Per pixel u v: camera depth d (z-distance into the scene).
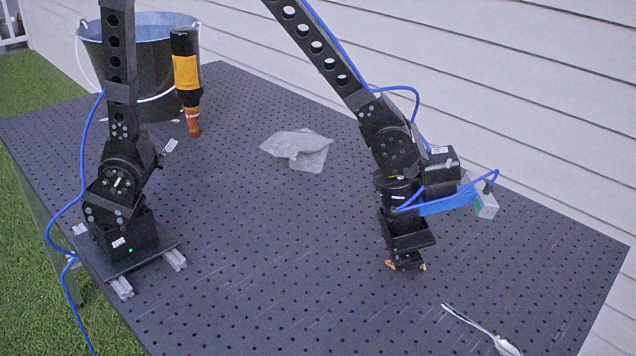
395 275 0.728
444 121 1.130
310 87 1.440
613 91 0.817
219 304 0.663
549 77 0.898
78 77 3.271
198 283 0.696
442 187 0.622
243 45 1.624
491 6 0.931
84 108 1.227
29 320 1.475
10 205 2.036
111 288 0.677
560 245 0.803
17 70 3.565
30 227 1.910
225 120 1.188
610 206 0.897
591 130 0.876
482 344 0.616
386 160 0.595
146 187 0.912
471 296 0.693
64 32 3.157
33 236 1.862
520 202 0.918
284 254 0.761
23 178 1.212
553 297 0.693
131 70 0.566
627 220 0.878
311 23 0.513
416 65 1.130
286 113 1.239
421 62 1.106
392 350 0.605
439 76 1.093
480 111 1.042
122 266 0.683
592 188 0.914
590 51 0.818
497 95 1.001
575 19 0.821
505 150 1.035
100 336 1.455
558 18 0.843
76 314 0.709
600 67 0.814
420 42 1.092
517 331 0.638
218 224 0.822
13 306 1.519
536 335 0.629
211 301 0.667
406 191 0.629
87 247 0.715
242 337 0.619
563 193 0.963
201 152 1.041
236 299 0.673
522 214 0.882
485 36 0.961
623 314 0.958
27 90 3.224
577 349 0.607
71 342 1.428
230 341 0.608
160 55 1.050
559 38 0.853
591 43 0.813
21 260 1.734
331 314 0.656
